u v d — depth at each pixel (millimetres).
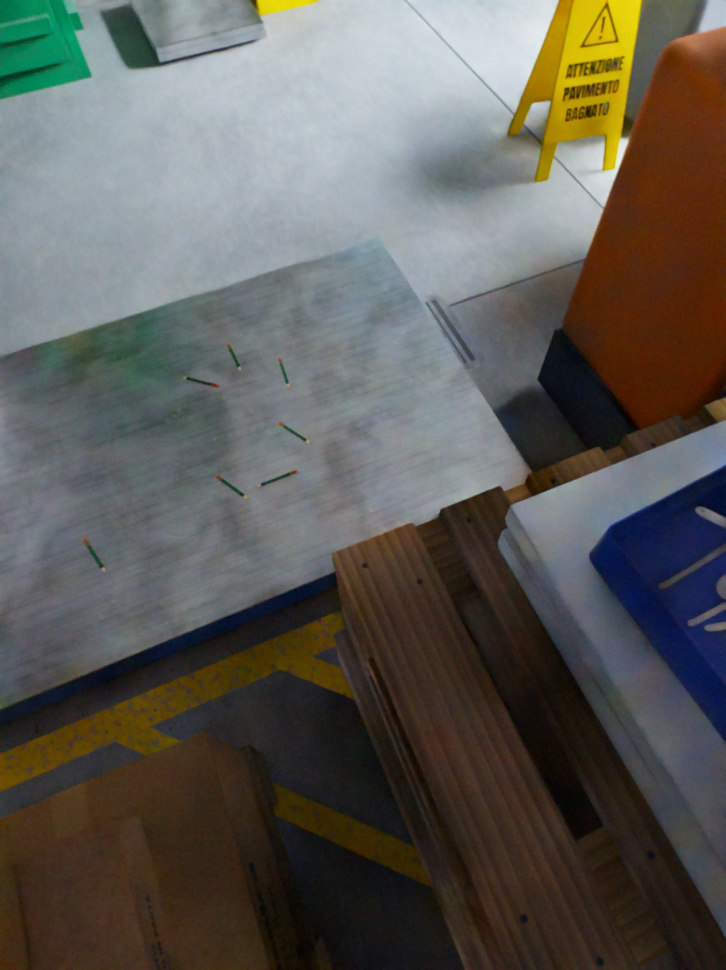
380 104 2352
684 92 931
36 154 2243
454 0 2721
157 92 2420
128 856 725
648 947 534
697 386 1123
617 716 549
